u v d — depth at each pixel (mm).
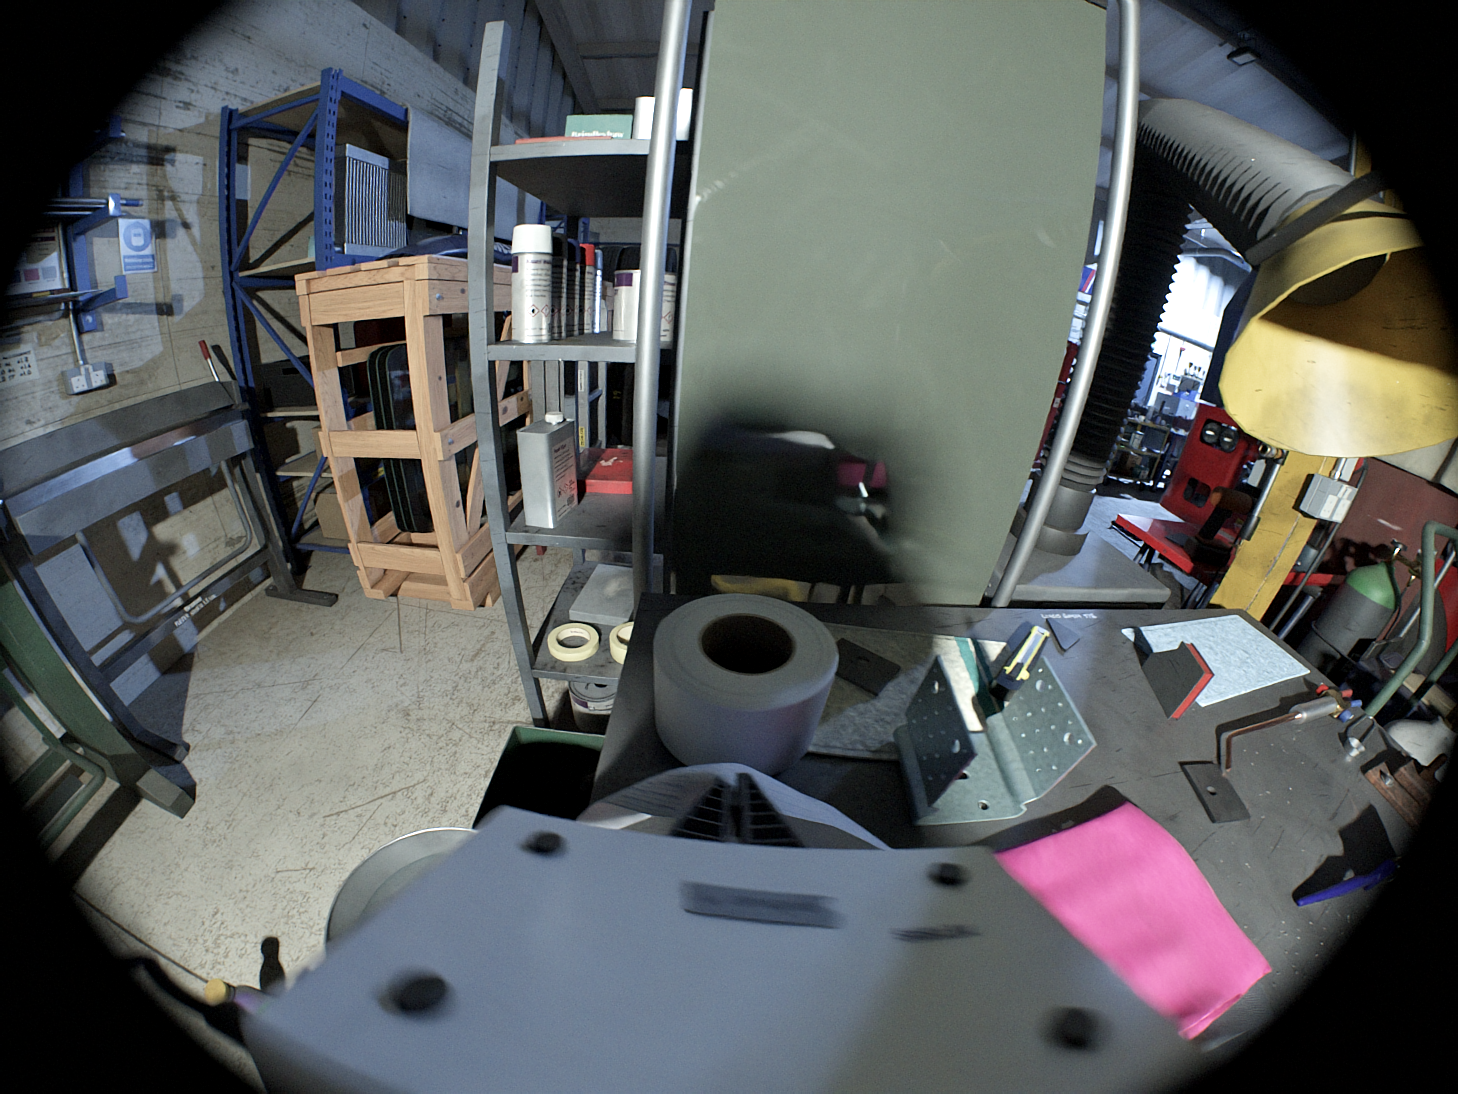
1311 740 359
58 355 647
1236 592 747
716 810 132
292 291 1633
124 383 918
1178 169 377
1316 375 275
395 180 1499
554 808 1090
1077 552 942
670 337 747
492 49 413
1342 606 779
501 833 69
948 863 67
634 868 65
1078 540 918
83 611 818
